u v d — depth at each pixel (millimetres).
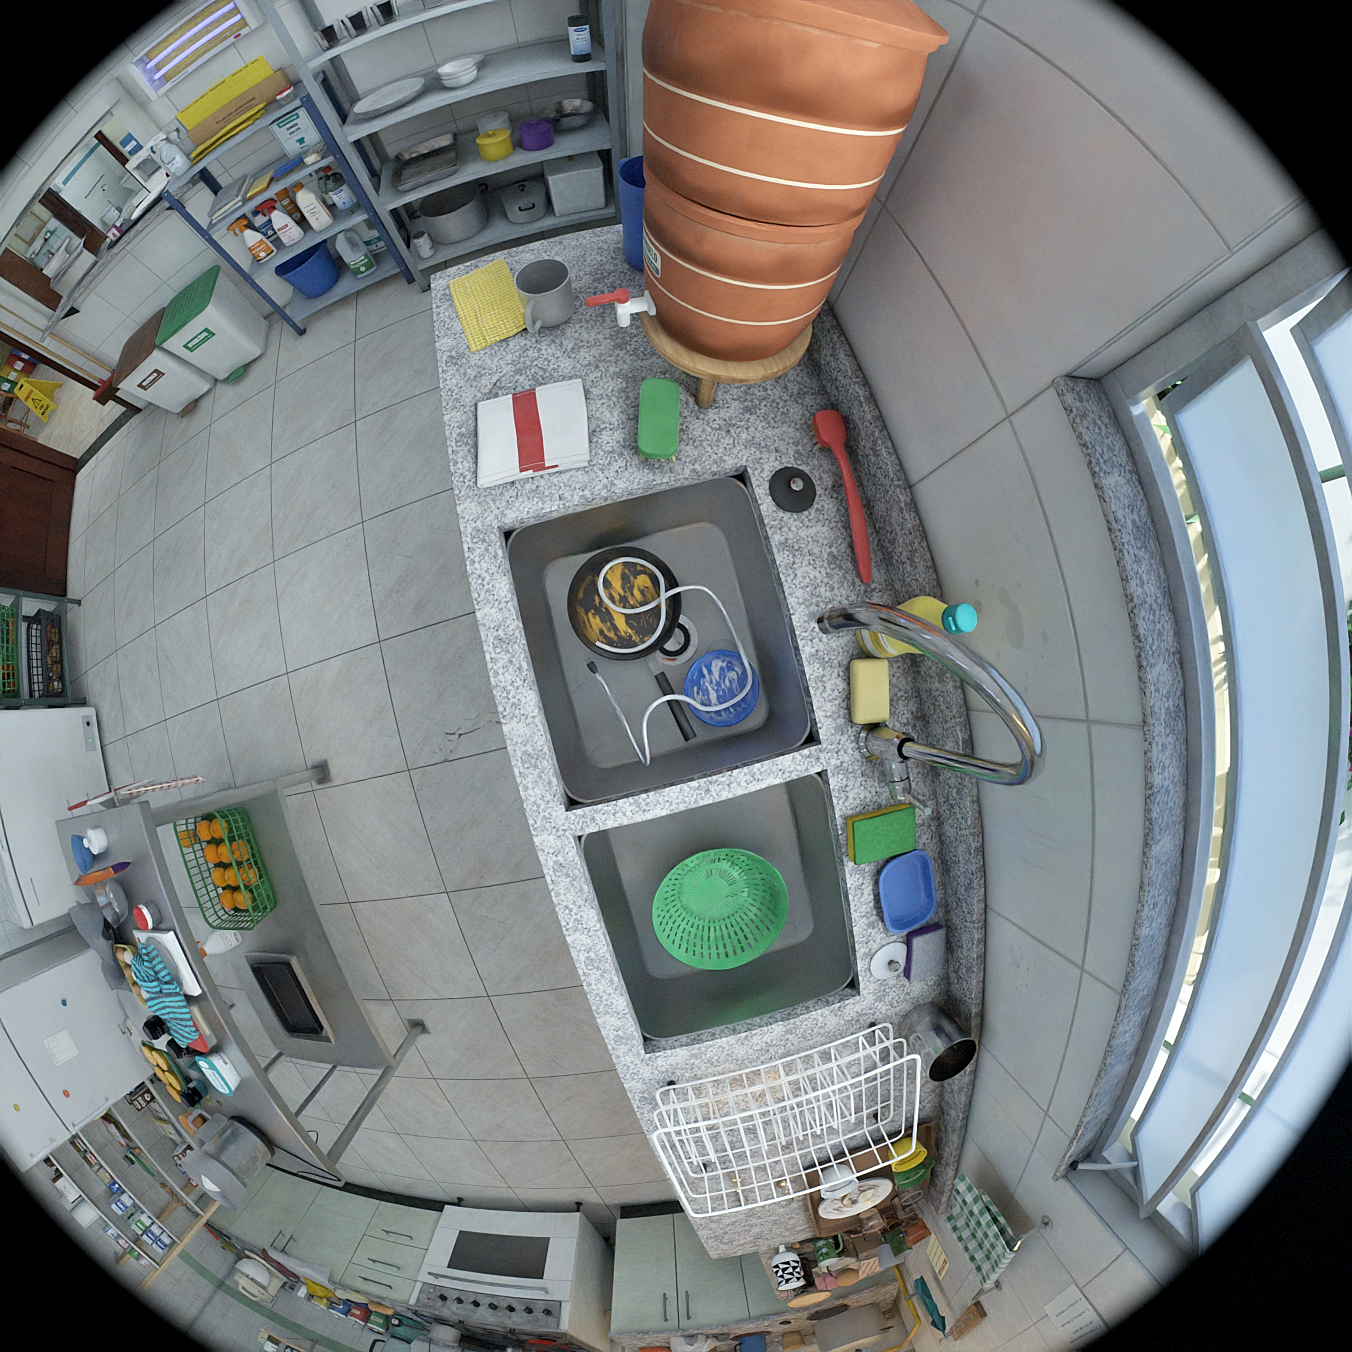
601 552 810
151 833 695
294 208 1030
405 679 1545
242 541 1561
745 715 790
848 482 609
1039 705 413
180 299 1069
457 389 656
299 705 1543
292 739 1540
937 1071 527
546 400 638
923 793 639
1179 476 1205
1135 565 253
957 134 199
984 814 545
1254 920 143
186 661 1548
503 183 1425
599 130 1074
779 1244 606
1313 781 98
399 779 1536
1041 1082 359
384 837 1531
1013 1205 303
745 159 231
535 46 720
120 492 1575
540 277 613
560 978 1517
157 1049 654
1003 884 505
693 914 829
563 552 828
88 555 1567
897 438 552
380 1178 1472
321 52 350
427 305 1585
